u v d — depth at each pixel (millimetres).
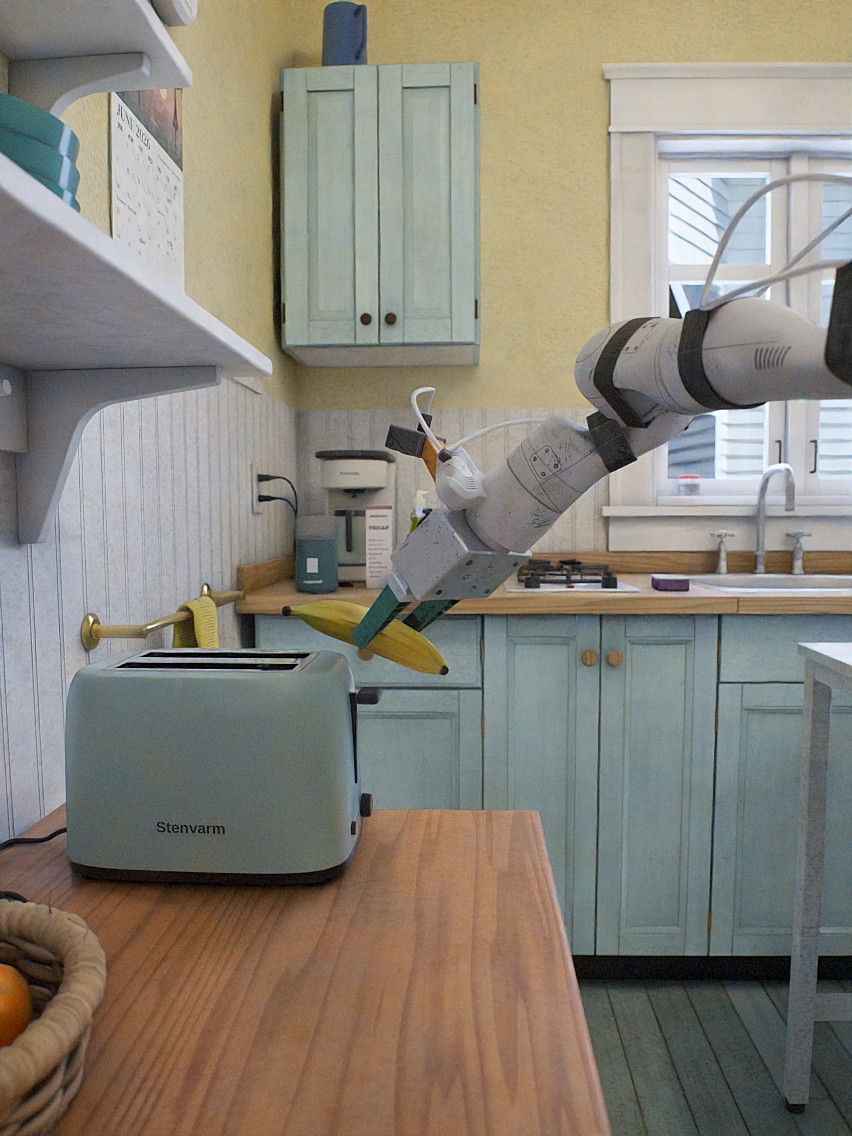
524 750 1720
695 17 2147
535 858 760
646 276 2191
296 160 1940
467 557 681
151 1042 488
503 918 646
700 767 1696
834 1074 1481
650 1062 1533
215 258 1544
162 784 691
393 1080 456
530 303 2230
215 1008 525
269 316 1969
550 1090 447
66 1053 399
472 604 1654
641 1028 1640
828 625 1660
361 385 2271
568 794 1720
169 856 695
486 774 1721
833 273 2266
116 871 699
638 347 580
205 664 755
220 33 1553
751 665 1674
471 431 2265
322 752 696
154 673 706
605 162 2190
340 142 1932
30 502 861
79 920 510
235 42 1655
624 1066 1523
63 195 580
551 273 2220
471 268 1938
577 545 2273
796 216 2237
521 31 2174
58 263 491
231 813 689
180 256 1341
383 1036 496
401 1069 466
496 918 646
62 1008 413
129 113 1127
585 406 2243
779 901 1717
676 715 1698
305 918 647
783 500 2236
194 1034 497
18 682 865
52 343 721
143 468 1207
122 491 1133
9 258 479
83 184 1005
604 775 1708
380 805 1746
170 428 1317
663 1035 1616
